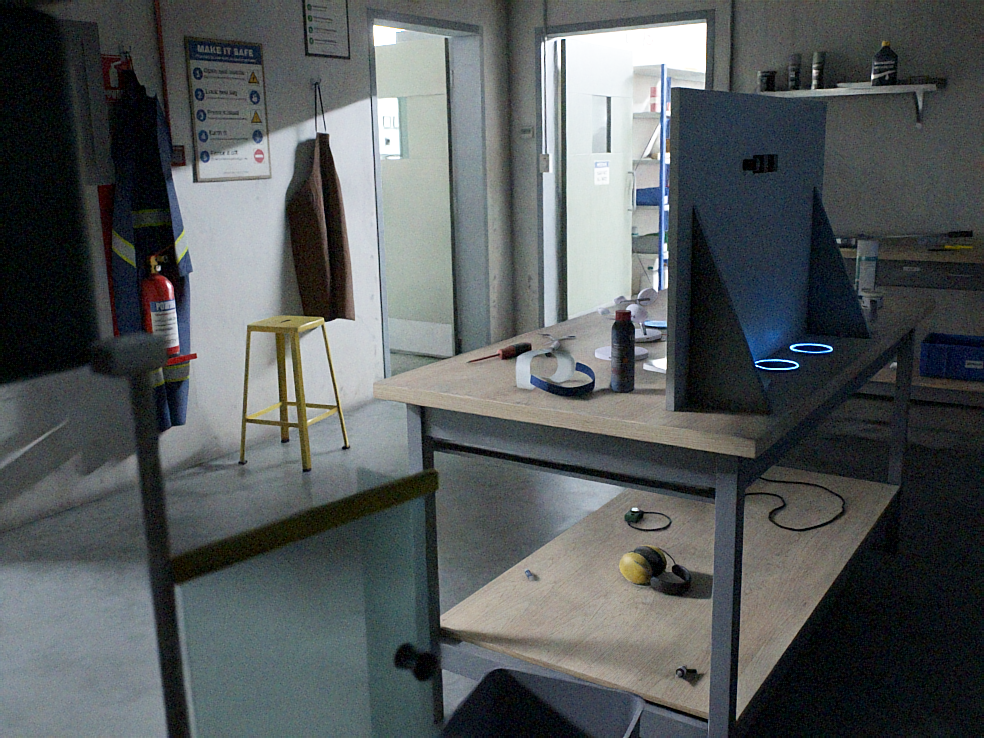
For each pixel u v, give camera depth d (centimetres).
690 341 191.8
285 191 473.6
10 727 240.9
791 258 243.7
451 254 632.9
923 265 449.7
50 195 40.8
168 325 400.4
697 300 189.3
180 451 436.6
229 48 434.8
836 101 517.6
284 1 460.1
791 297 247.2
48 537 362.3
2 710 248.4
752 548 277.5
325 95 489.6
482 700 179.8
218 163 436.5
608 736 177.2
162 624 46.6
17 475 372.1
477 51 596.7
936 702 241.7
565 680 179.2
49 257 41.1
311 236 483.8
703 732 195.2
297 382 425.9
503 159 631.6
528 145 629.6
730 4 536.7
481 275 628.7
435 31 575.6
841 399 256.7
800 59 508.9
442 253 637.1
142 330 398.0
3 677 264.4
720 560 184.2
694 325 190.7
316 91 478.8
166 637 46.8
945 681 251.0
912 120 498.5
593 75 662.6
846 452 438.1
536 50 612.0
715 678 190.0
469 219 625.2
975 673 254.3
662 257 750.9
